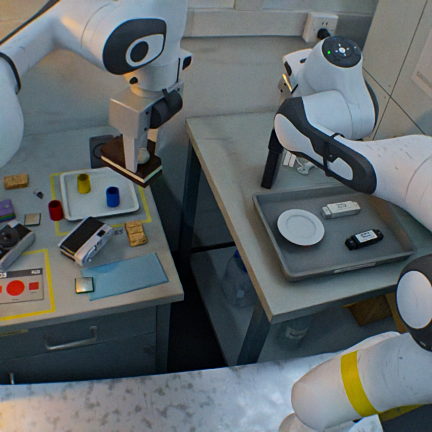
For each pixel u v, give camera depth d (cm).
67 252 102.1
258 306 116.2
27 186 119.0
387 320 189.5
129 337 115.3
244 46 140.3
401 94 131.4
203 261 194.9
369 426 110.7
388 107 137.9
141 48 63.8
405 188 62.4
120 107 76.0
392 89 134.7
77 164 127.6
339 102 79.0
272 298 108.7
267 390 113.7
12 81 59.7
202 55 137.6
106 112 140.1
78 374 120.3
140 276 106.4
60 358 111.5
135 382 109.3
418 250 126.9
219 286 187.9
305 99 79.3
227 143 144.1
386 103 138.5
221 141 144.3
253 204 128.2
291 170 140.5
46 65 121.4
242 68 146.0
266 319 117.4
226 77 146.5
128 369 127.3
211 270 192.6
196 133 145.0
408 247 123.4
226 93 151.0
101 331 108.8
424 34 117.9
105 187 122.9
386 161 64.3
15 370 108.8
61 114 134.5
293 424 99.0
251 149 144.0
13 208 113.2
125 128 78.3
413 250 120.9
